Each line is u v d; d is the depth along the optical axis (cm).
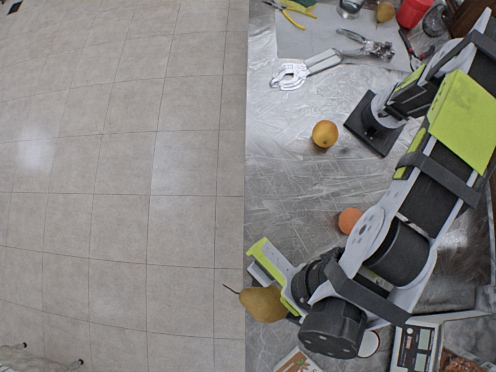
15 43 180.1
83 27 179.1
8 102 166.6
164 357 132.9
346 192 59.8
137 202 150.3
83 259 143.4
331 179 60.4
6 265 141.3
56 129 160.4
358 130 61.2
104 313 137.3
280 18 69.7
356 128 61.3
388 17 66.5
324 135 55.9
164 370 131.3
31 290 138.5
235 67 167.4
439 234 19.4
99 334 134.6
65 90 166.6
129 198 150.7
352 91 65.0
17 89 168.8
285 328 60.0
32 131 160.6
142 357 132.6
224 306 139.3
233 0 180.8
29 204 149.9
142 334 135.4
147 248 145.2
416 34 69.8
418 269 19.0
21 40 180.4
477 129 18.1
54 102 164.8
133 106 162.5
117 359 131.8
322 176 60.5
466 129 18.3
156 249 145.1
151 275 142.3
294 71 65.2
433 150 19.3
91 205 149.9
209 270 143.1
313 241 57.8
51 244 144.9
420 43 69.1
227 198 150.7
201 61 168.6
